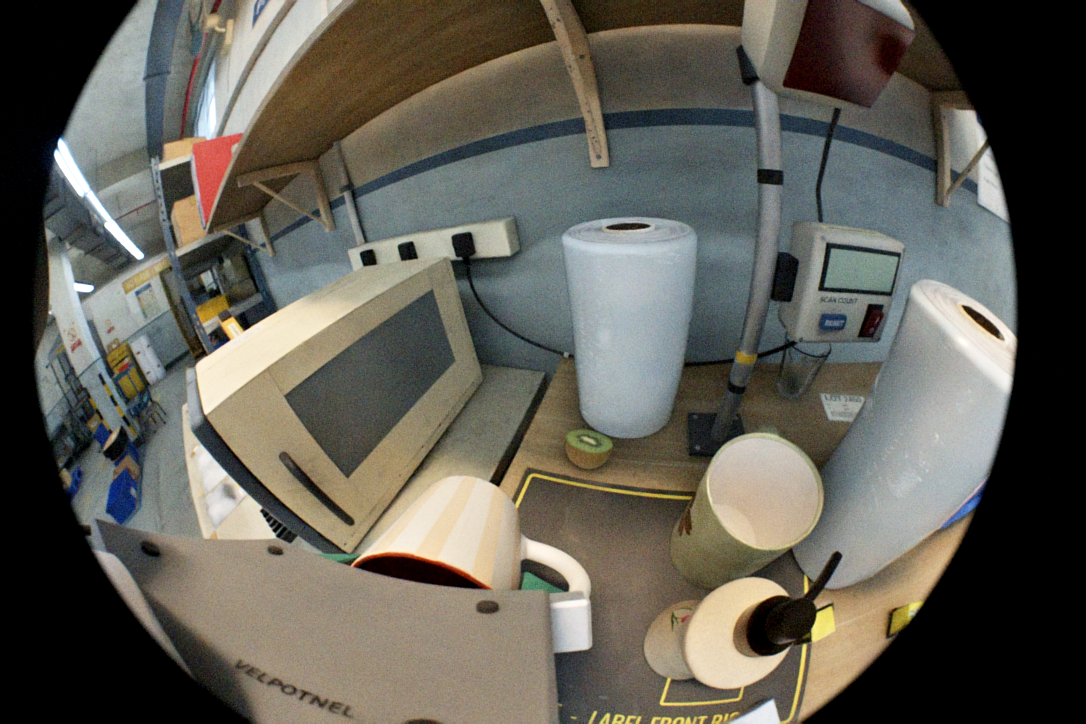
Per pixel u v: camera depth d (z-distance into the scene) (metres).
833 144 0.195
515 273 0.509
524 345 0.580
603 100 0.320
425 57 0.278
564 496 0.267
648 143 0.327
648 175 0.349
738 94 0.238
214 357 0.235
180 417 1.497
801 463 0.125
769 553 0.084
